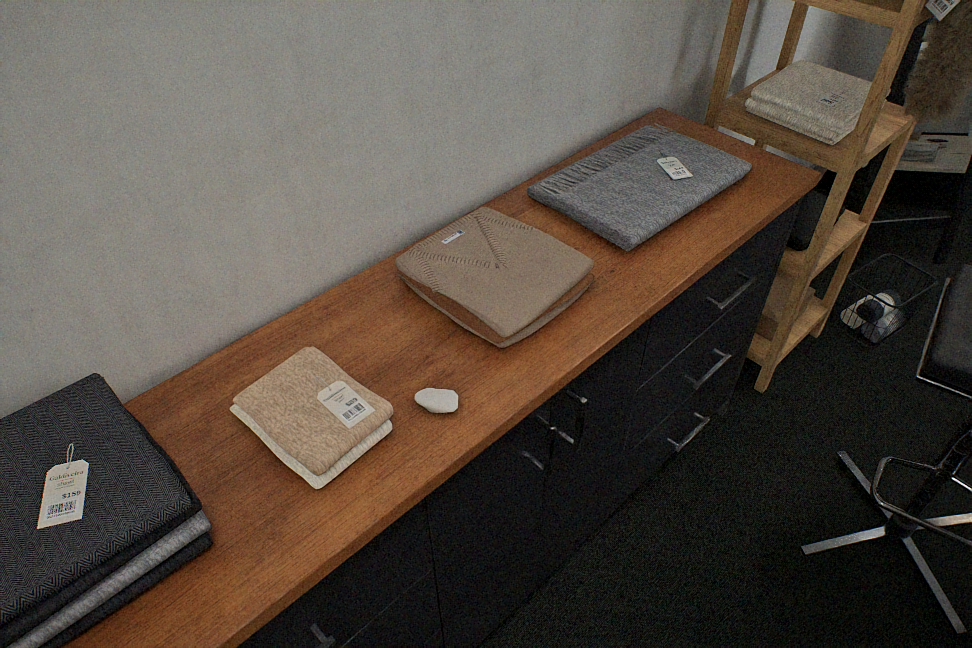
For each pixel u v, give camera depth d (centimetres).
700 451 214.2
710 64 198.8
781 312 225.4
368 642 120.8
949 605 176.5
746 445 215.7
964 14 144.2
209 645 85.8
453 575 132.7
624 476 180.3
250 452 106.5
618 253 141.0
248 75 102.9
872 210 211.3
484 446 109.8
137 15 88.4
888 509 162.5
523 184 159.5
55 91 86.2
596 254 140.8
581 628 175.7
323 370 109.1
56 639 83.5
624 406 153.1
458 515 120.7
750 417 223.6
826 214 182.8
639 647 172.2
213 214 110.4
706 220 148.9
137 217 101.8
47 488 85.6
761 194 155.9
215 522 97.9
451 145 140.6
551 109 157.7
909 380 234.4
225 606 89.3
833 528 195.1
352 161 124.8
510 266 128.5
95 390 97.0
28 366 101.5
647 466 191.2
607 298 131.2
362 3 110.2
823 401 228.1
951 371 135.6
